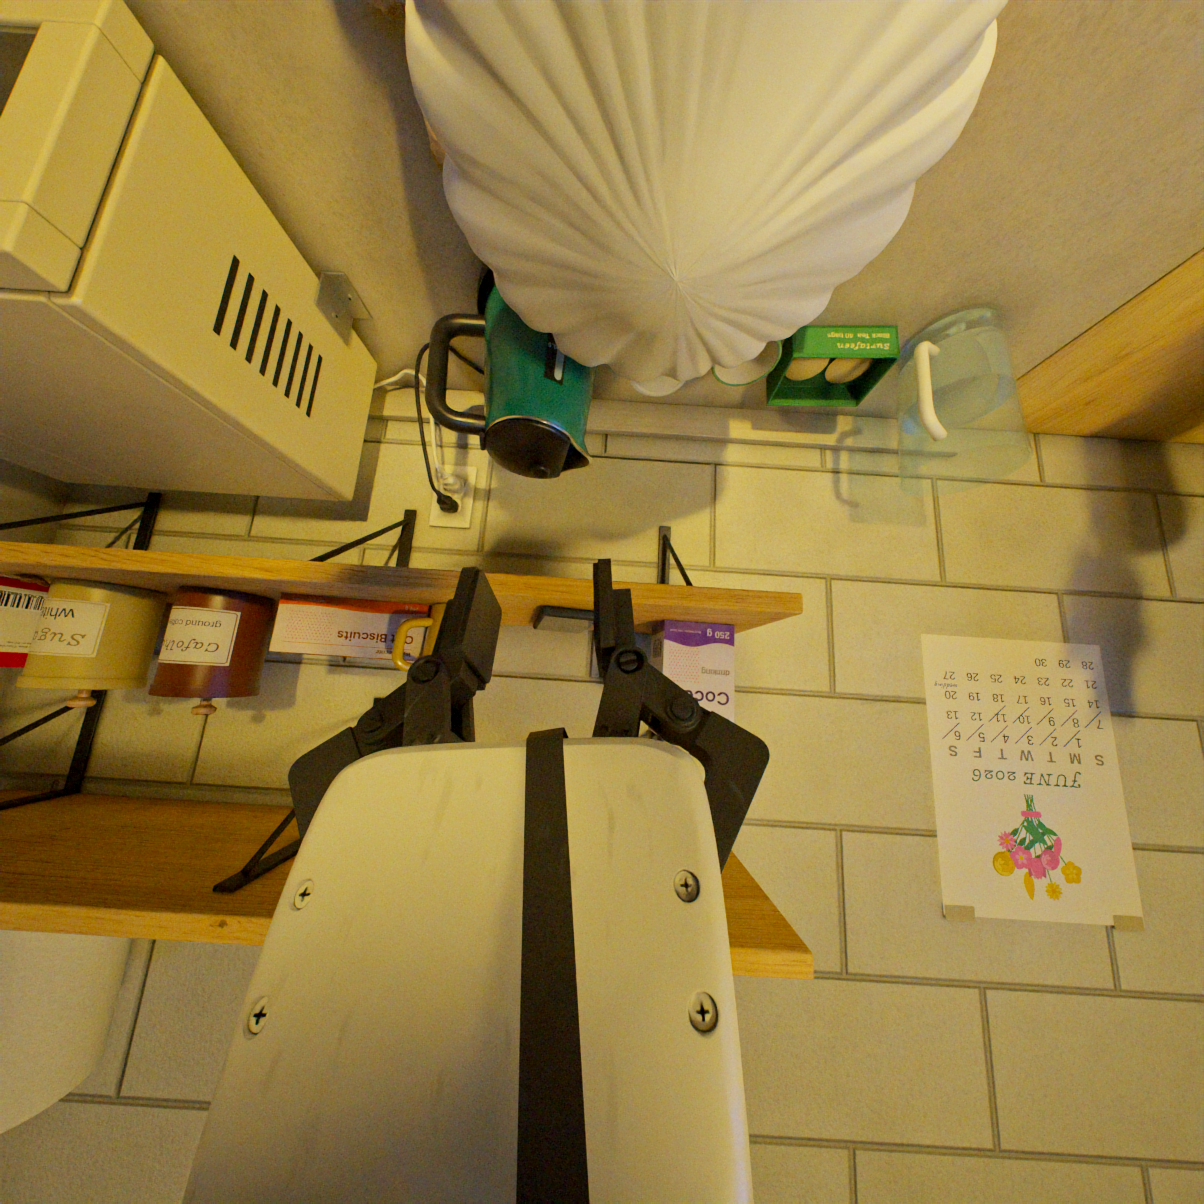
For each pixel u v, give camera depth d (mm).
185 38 294
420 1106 57
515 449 445
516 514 627
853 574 618
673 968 66
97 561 357
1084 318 462
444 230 413
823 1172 482
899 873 543
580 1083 54
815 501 639
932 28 155
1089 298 440
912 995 517
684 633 440
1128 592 619
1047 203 359
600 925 69
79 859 376
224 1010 503
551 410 415
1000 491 647
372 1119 57
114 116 269
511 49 164
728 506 635
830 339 487
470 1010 63
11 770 550
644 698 112
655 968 66
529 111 178
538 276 253
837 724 577
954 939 529
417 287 477
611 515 629
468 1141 55
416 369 514
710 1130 56
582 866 75
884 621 605
